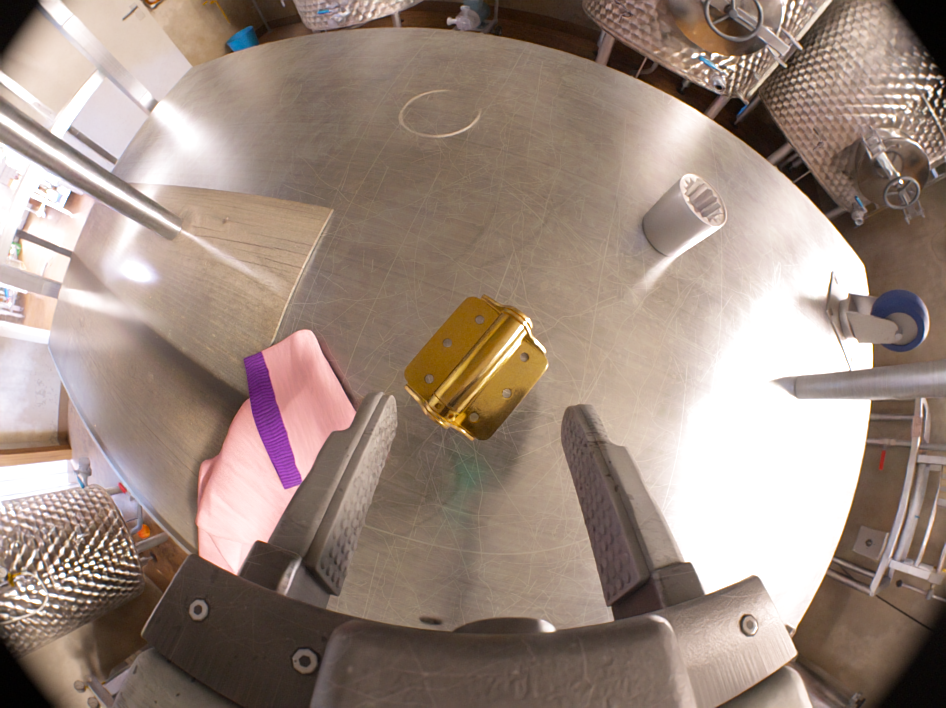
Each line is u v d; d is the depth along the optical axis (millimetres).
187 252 177
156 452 155
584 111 191
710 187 129
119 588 405
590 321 167
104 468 898
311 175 185
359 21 887
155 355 166
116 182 99
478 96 194
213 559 135
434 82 198
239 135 198
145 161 208
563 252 173
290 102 201
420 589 146
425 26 1270
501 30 1176
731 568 138
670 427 158
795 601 120
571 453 100
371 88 199
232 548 138
